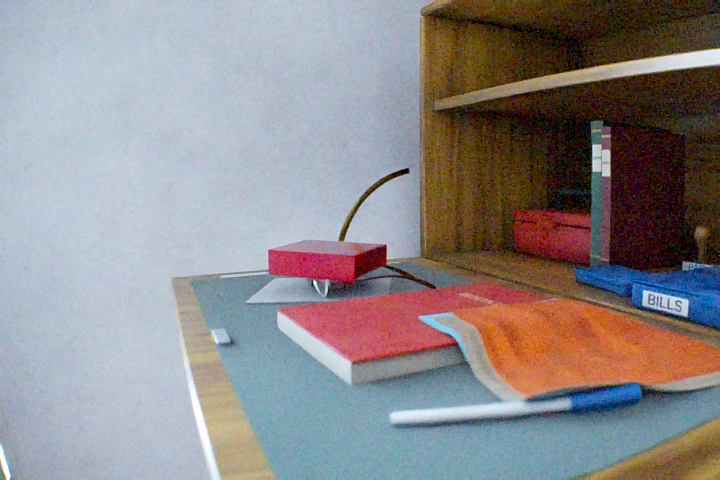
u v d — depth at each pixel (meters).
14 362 0.800
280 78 1.003
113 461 0.917
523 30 1.003
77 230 0.849
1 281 0.776
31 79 0.757
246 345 0.454
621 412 0.319
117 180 0.877
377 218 1.141
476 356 0.401
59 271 0.838
